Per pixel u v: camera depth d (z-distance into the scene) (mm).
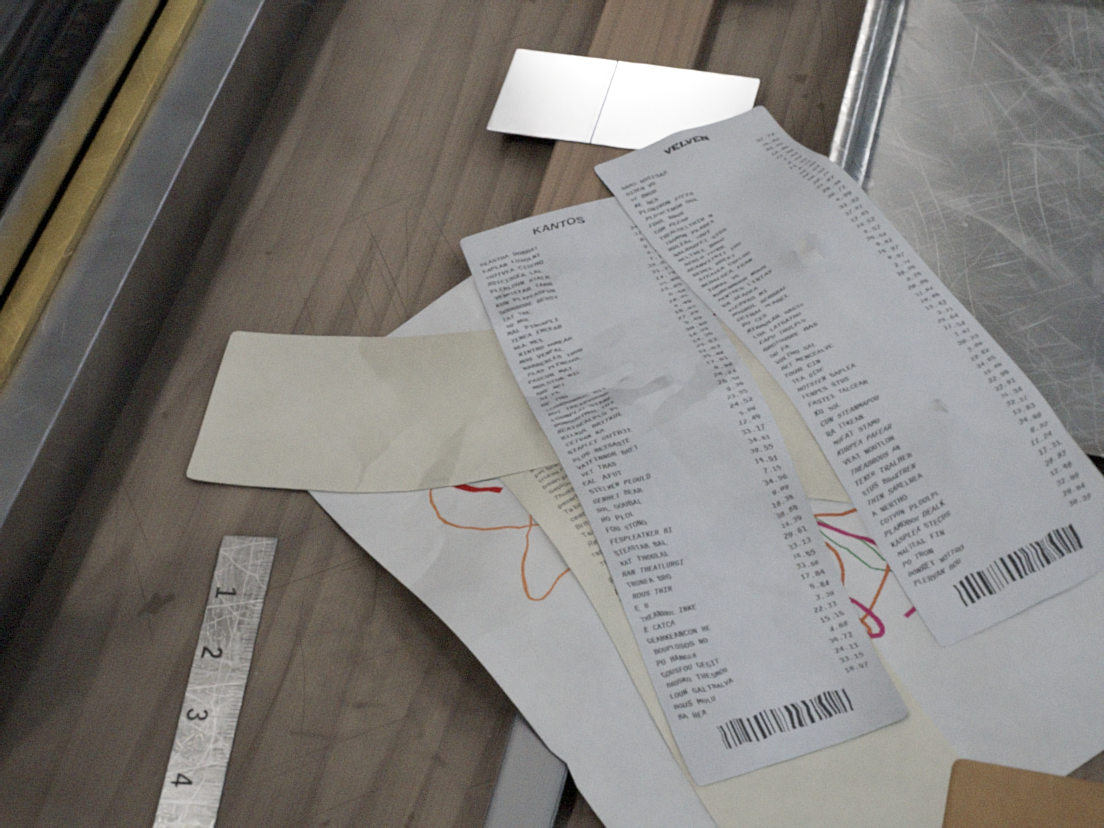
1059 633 827
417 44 1052
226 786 804
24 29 906
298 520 878
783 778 797
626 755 797
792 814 787
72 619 853
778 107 1017
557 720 799
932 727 808
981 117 1002
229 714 822
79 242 913
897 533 845
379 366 923
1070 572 836
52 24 911
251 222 983
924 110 1006
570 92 1008
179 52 984
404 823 792
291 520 878
